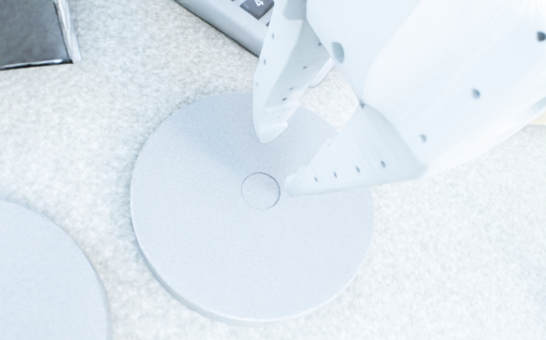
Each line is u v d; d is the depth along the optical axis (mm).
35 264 128
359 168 96
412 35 60
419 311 170
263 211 156
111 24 202
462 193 204
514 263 192
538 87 54
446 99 64
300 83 127
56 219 153
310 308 143
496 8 52
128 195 164
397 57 64
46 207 154
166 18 212
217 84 200
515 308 181
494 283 184
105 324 126
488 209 204
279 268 147
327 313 160
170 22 211
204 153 161
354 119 91
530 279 190
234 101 176
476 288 181
